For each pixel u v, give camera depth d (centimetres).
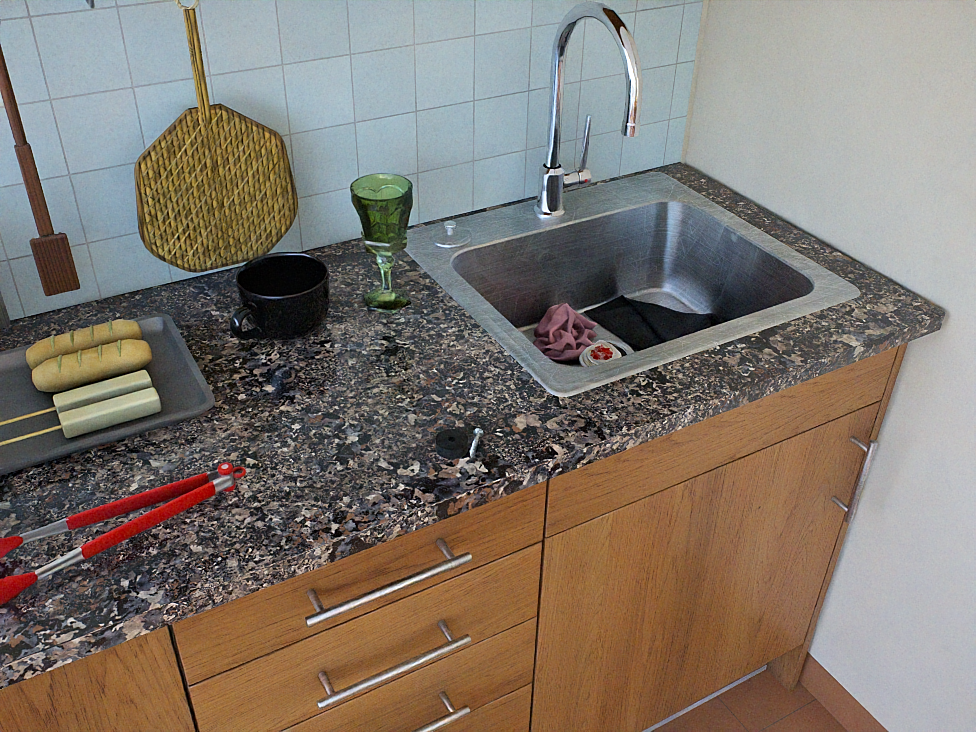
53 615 89.4
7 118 117.0
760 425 134.4
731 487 139.1
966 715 156.0
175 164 123.7
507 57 147.7
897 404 150.7
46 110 118.7
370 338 128.2
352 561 106.7
